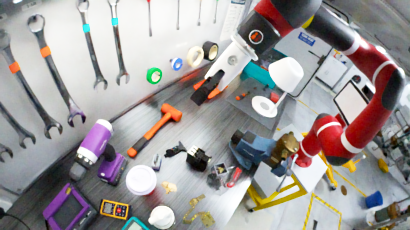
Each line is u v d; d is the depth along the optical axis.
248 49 0.293
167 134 0.685
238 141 0.678
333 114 3.046
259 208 1.204
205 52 0.752
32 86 0.209
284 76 0.699
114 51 0.382
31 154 0.270
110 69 0.408
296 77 0.681
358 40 0.300
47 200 0.339
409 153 1.722
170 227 0.438
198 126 0.757
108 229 0.377
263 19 0.201
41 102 0.249
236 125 0.822
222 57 0.275
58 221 0.295
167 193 0.518
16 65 0.137
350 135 0.421
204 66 0.965
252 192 1.272
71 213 0.333
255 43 0.226
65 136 0.367
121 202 0.451
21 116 0.213
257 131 0.831
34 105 0.210
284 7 0.193
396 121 2.030
